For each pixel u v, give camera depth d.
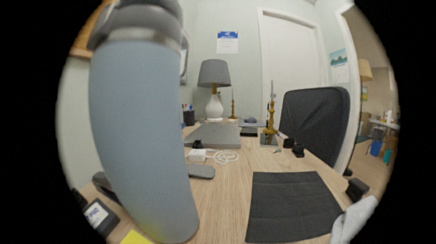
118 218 0.064
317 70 1.042
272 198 0.152
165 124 0.060
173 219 0.061
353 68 0.590
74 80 0.071
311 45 0.978
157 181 0.054
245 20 0.897
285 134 0.516
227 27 0.920
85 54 0.077
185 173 0.084
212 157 0.296
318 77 1.059
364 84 1.976
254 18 0.888
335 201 0.099
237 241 0.082
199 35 0.937
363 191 0.060
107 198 0.089
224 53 0.980
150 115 0.050
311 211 0.103
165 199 0.057
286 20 0.924
